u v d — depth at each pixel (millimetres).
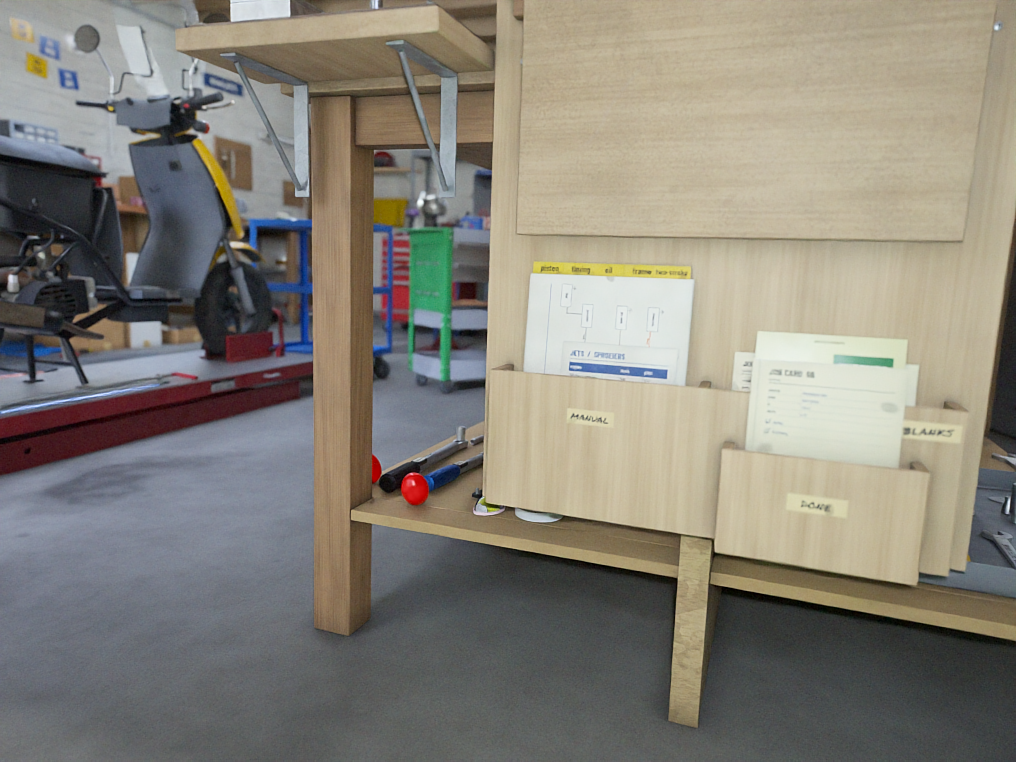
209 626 1219
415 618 1267
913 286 813
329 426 1157
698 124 836
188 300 6146
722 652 1192
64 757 900
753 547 809
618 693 1067
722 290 884
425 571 1459
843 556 777
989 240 783
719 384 899
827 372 798
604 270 927
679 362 895
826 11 777
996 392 3021
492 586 1402
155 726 961
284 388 3095
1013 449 2723
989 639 1276
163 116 2613
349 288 1111
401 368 4210
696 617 973
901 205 776
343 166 1087
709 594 1006
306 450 2344
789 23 791
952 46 743
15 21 4639
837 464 767
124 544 1547
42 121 4848
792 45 792
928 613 888
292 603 1307
